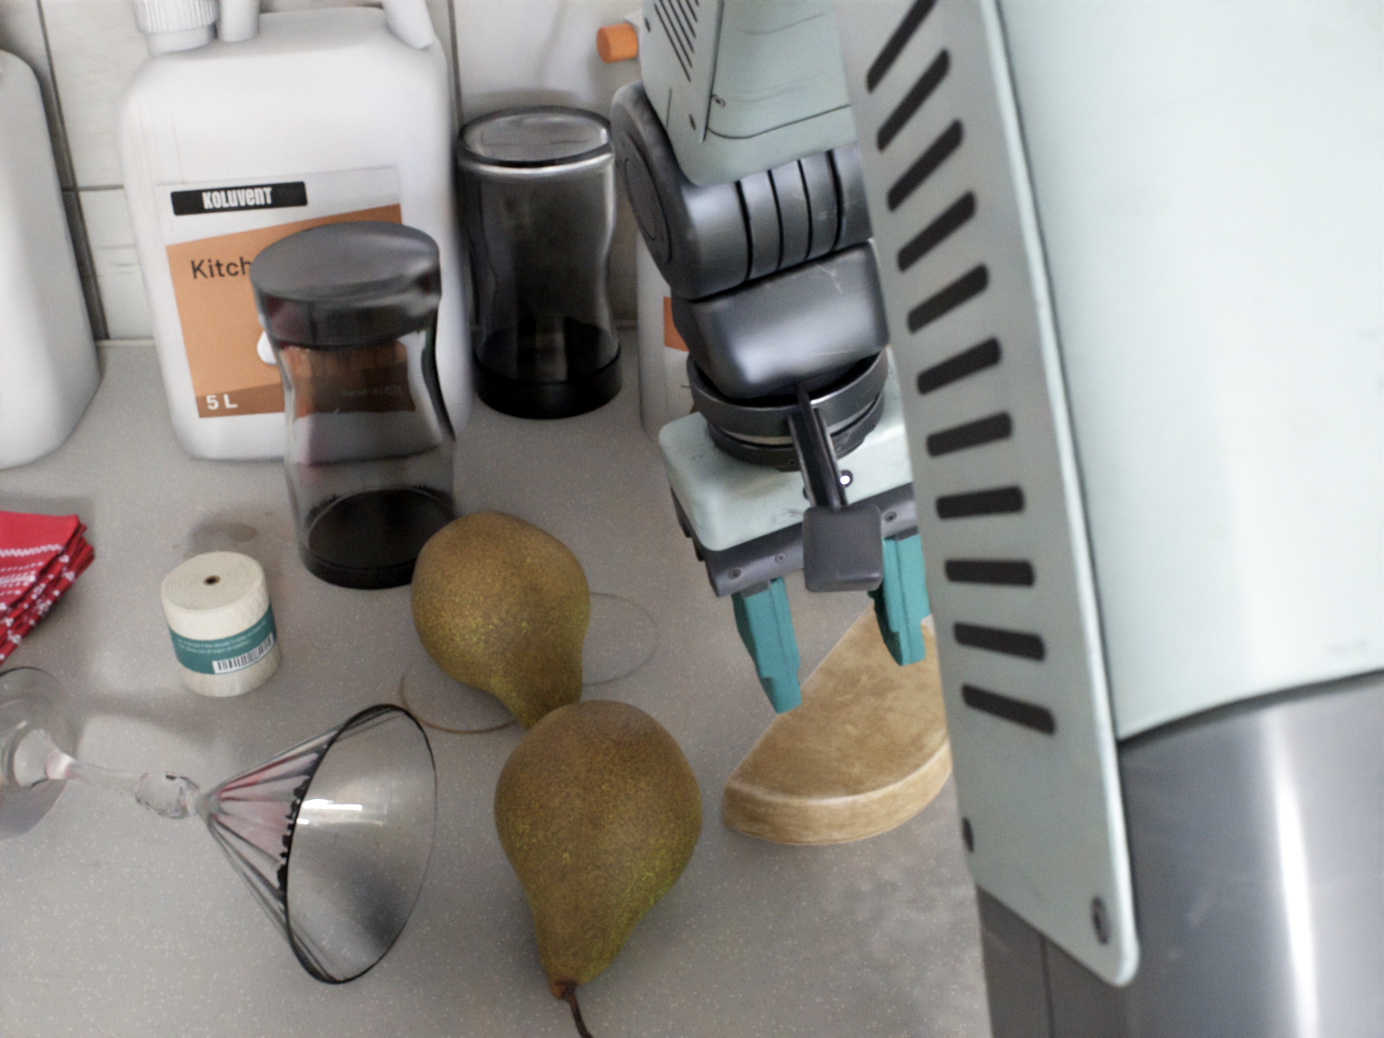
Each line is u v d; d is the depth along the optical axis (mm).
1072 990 147
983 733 165
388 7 772
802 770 608
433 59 789
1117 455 124
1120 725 127
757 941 571
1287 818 119
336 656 715
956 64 139
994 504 149
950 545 168
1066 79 124
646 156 455
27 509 824
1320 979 119
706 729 670
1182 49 121
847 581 461
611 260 964
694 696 688
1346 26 122
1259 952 120
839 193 460
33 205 822
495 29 879
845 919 579
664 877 551
